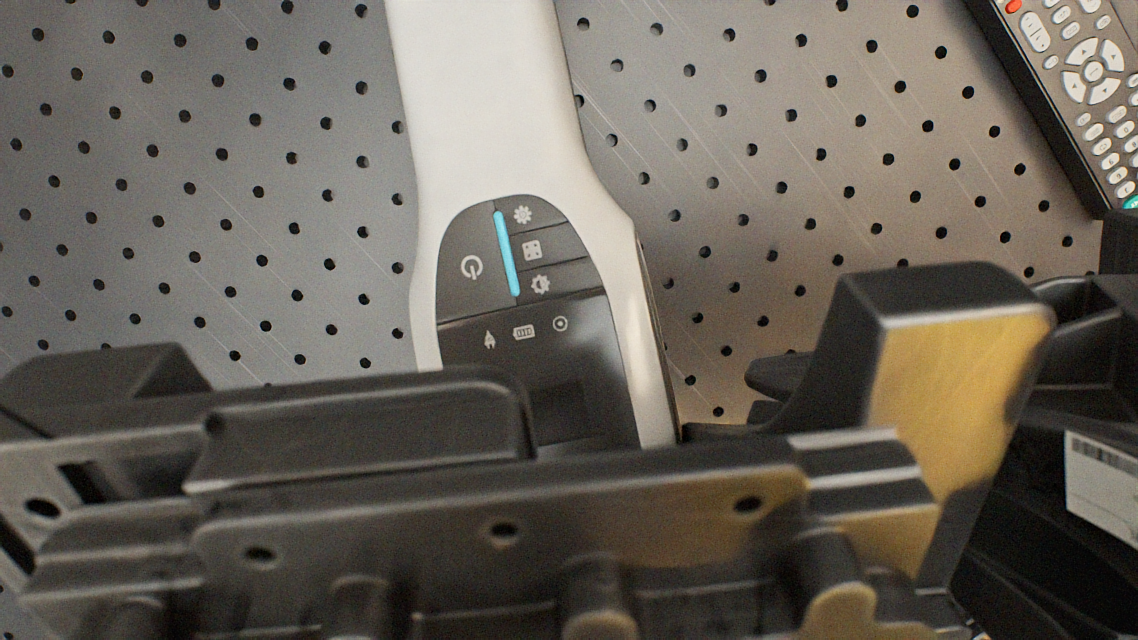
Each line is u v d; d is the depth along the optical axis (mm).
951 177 334
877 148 330
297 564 54
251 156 326
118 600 55
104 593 54
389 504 51
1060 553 111
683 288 347
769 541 56
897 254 344
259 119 332
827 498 56
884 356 69
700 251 354
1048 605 102
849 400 76
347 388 62
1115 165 313
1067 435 90
